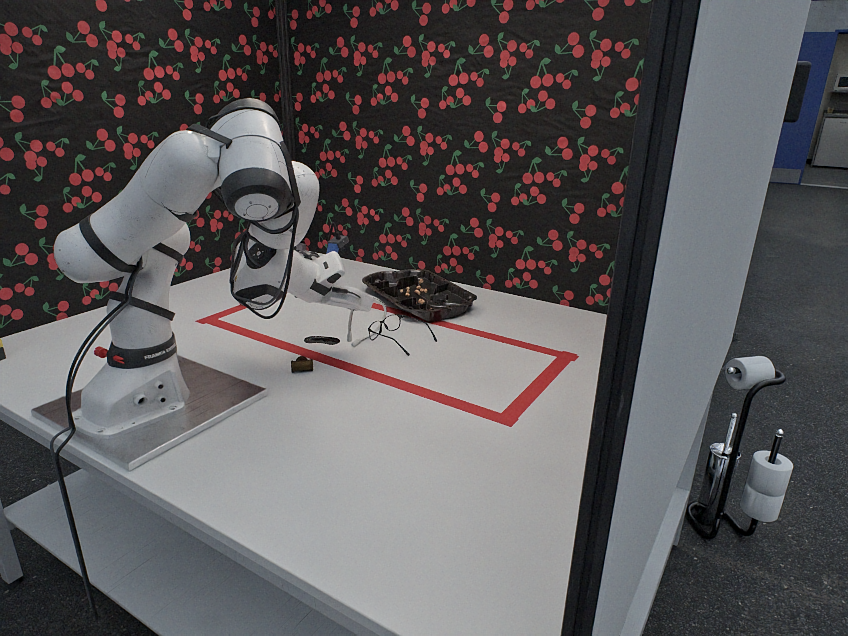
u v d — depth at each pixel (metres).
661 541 1.581
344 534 0.916
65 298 1.681
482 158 1.862
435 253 2.066
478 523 0.944
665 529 1.624
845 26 8.019
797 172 8.732
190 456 1.094
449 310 1.727
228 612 1.347
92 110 1.632
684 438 0.965
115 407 1.125
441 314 1.716
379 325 1.627
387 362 1.470
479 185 1.896
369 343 1.573
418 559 0.871
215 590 1.403
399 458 1.101
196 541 1.549
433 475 1.056
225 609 1.354
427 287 1.953
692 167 0.454
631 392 0.484
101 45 1.615
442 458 1.104
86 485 1.749
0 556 1.635
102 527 1.590
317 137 2.188
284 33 2.098
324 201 2.265
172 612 1.344
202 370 1.376
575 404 1.297
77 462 1.153
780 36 0.857
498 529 0.933
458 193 1.945
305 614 1.346
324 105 2.127
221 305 1.809
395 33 1.891
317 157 2.218
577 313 1.804
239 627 1.311
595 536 0.555
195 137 0.952
